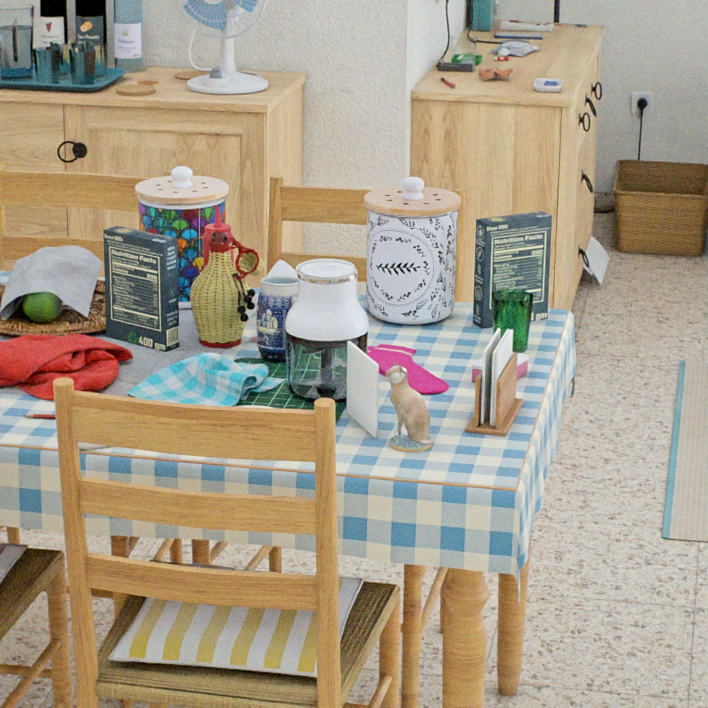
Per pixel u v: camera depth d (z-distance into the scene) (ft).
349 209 11.918
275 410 8.167
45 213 15.967
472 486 8.709
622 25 22.506
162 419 8.232
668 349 18.261
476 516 8.724
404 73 16.451
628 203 21.250
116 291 10.499
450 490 8.716
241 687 8.897
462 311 11.186
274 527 8.366
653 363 17.867
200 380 9.768
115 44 16.519
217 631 9.182
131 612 9.601
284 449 8.197
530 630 12.669
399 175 16.753
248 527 8.378
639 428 16.251
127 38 16.440
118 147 15.658
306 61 16.584
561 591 13.236
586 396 16.992
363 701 11.735
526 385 9.983
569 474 15.263
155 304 10.354
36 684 11.866
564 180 16.754
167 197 10.890
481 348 10.549
